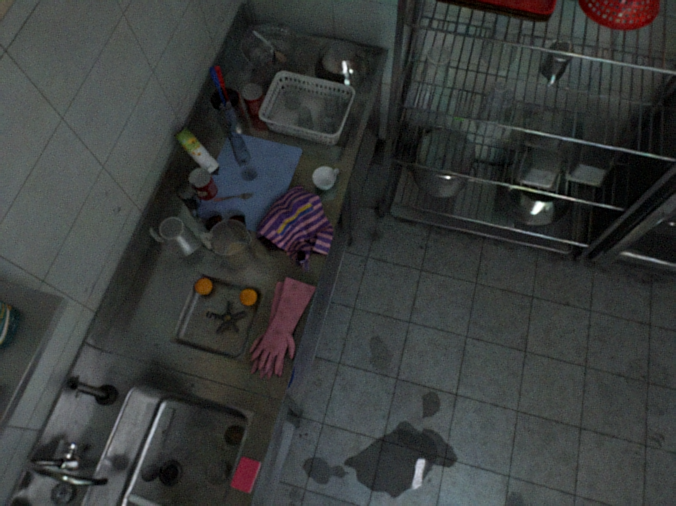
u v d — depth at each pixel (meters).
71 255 1.596
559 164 2.248
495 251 2.844
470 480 2.391
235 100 2.214
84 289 1.703
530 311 2.704
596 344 2.627
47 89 1.342
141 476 1.931
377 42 2.455
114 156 1.694
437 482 2.390
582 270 2.788
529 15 1.612
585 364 2.589
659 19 1.971
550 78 2.044
